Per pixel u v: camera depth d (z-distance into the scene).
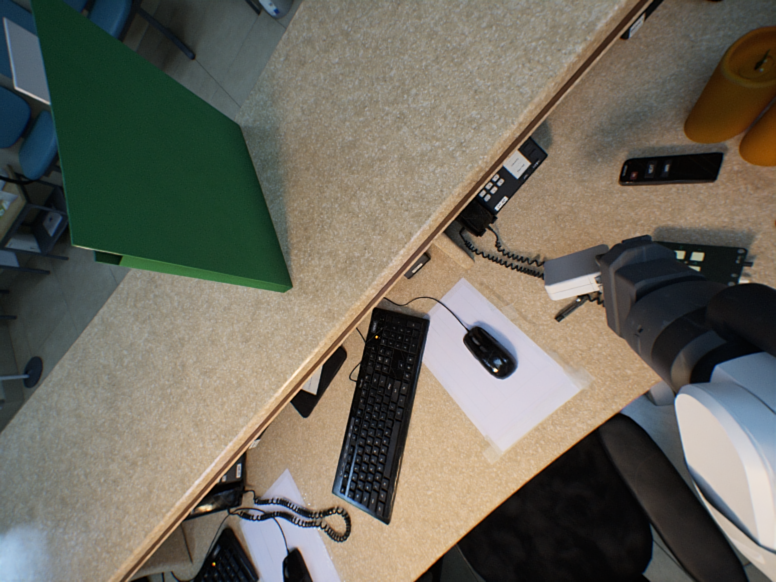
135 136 0.378
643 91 0.663
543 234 0.698
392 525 0.760
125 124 0.376
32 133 2.927
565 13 0.349
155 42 3.138
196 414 0.518
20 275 3.759
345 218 0.443
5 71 2.710
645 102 0.658
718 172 0.585
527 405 0.667
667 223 0.613
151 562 0.959
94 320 0.689
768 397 0.218
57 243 3.529
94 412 0.636
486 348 0.681
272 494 0.924
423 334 0.772
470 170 0.369
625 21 0.352
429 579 1.051
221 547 0.947
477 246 0.758
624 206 0.644
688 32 0.649
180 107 0.467
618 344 0.617
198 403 0.520
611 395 0.612
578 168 0.689
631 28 0.616
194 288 0.570
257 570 0.908
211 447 0.492
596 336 0.632
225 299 0.531
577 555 0.846
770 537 0.218
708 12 0.641
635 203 0.638
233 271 0.390
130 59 0.437
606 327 0.628
